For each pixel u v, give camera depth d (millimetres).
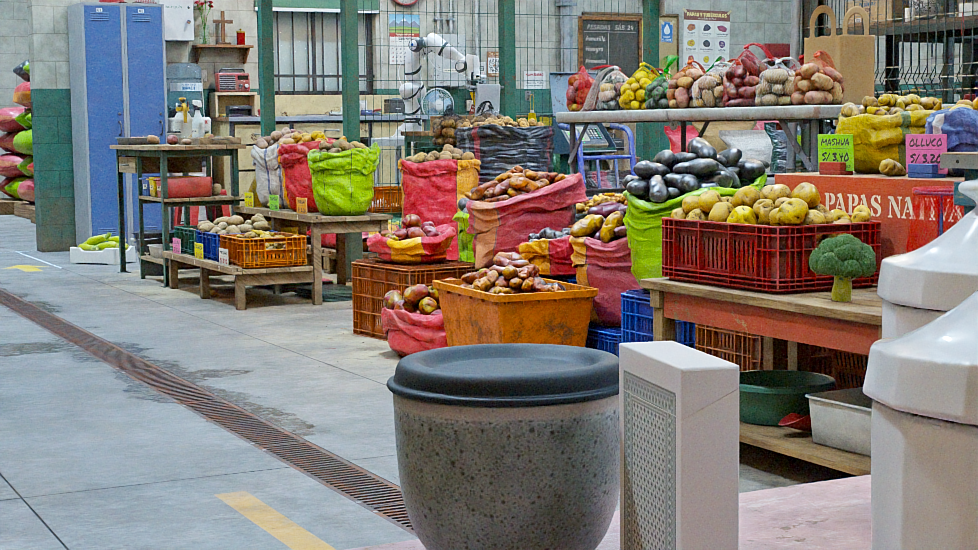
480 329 5454
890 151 4298
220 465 4133
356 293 6708
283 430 4605
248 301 8065
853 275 3662
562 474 539
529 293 5291
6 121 16868
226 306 7849
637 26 9816
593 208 5639
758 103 5616
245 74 11988
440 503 546
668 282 4215
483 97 9305
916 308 607
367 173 7953
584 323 5416
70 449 4364
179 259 8453
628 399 529
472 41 12968
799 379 4286
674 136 11497
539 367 577
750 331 3916
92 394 5272
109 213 11261
